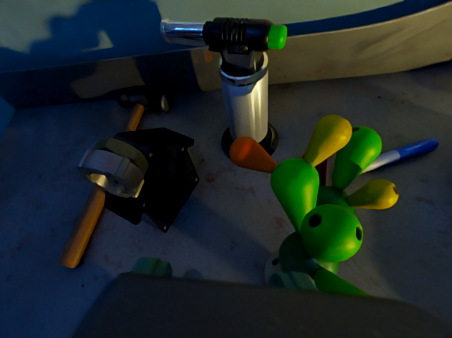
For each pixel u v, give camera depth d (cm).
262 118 38.4
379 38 41.8
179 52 46.1
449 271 33.0
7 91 56.9
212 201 42.4
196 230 40.8
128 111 54.6
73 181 49.3
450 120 41.2
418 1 41.5
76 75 52.0
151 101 50.6
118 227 43.5
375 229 36.2
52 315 39.2
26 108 61.0
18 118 60.0
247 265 37.3
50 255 43.6
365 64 45.6
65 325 38.2
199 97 52.7
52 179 50.4
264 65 31.9
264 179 42.4
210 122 49.5
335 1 40.9
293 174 20.4
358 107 45.0
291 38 42.6
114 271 40.4
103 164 24.8
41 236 45.4
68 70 51.0
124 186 26.1
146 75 50.8
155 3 42.8
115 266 40.7
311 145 20.5
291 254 21.9
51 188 49.5
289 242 22.5
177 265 39.0
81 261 42.1
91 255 42.2
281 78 49.3
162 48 49.7
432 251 34.0
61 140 54.5
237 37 29.8
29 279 42.4
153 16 44.7
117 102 54.0
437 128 40.9
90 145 52.4
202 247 39.5
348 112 45.0
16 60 54.3
